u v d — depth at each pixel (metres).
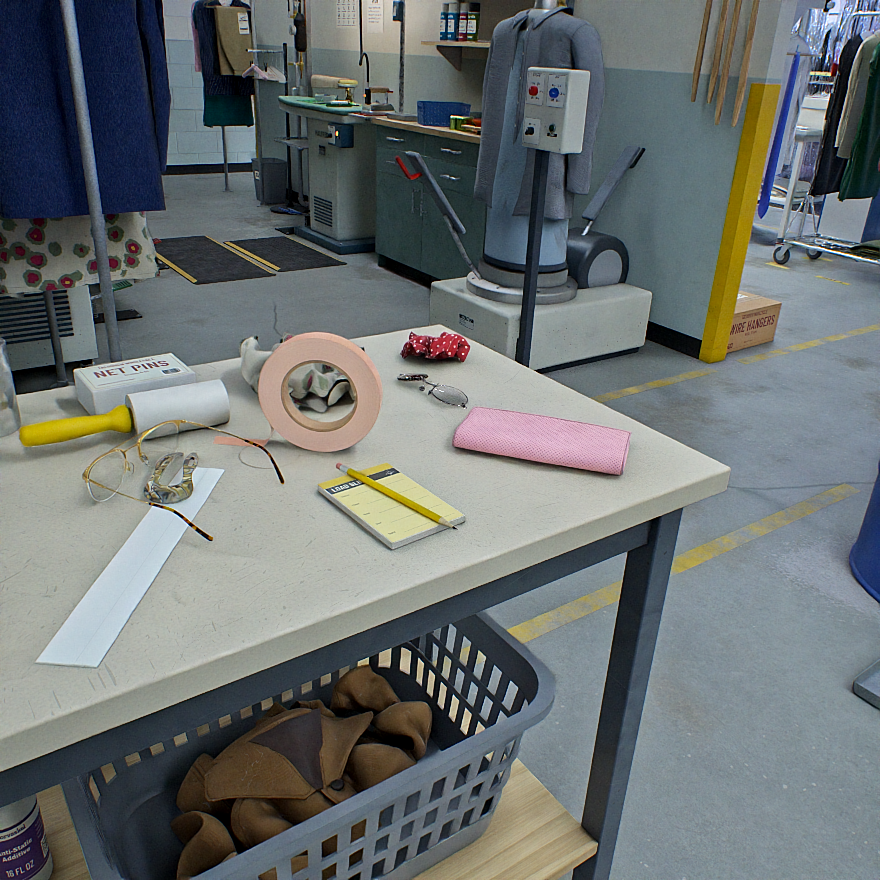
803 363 3.847
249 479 0.831
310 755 1.111
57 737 0.540
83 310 3.233
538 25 3.114
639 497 0.836
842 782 1.599
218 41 6.520
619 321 3.683
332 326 4.012
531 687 1.095
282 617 0.635
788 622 2.051
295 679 0.702
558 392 1.084
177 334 3.796
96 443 0.887
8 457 0.849
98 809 1.090
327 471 0.854
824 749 1.674
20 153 2.019
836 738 1.703
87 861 0.809
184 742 1.204
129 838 1.119
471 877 1.095
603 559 0.903
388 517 0.761
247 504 0.786
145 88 2.116
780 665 1.902
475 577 0.725
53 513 0.755
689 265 3.758
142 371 0.974
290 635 0.624
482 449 0.896
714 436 3.048
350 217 5.443
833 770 1.625
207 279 4.636
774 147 3.740
